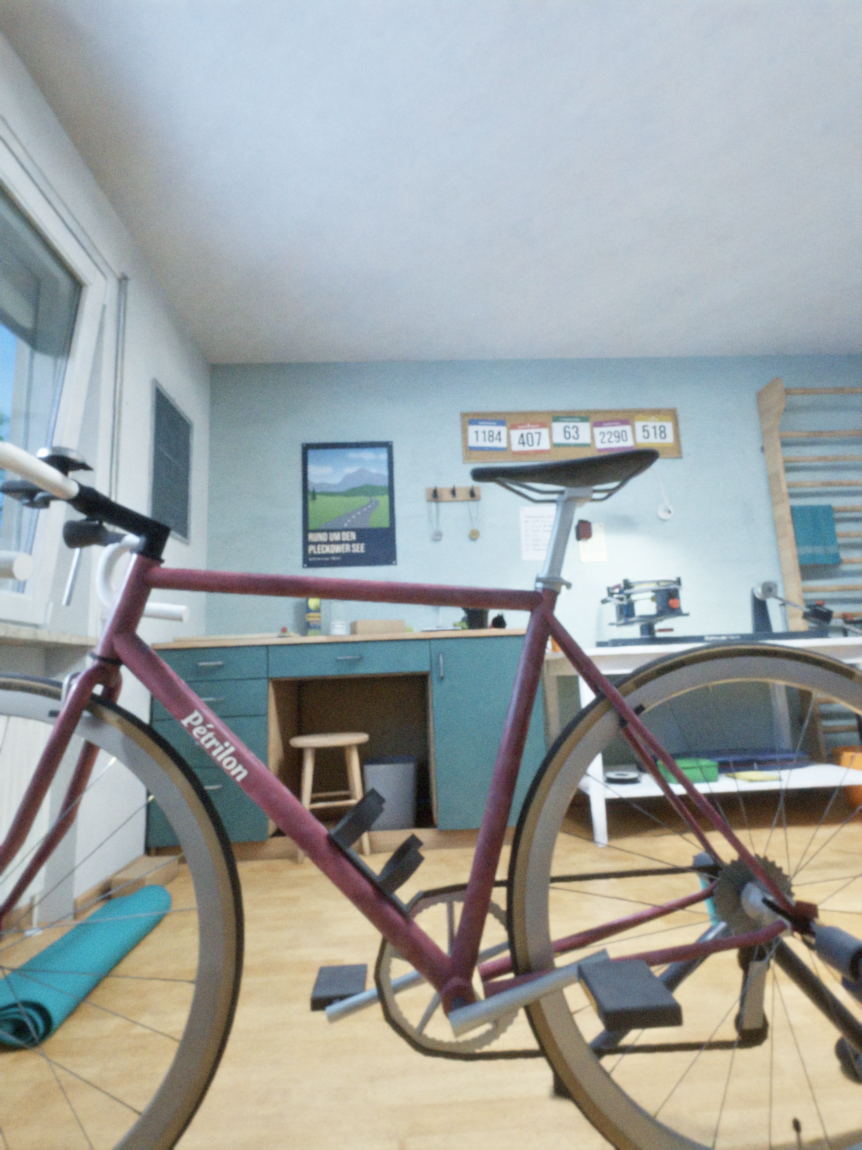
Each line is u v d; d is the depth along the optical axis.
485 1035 0.735
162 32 1.571
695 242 2.437
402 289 2.652
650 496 3.180
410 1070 1.000
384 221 2.253
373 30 1.589
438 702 2.322
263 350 3.088
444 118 1.848
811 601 3.121
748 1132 0.837
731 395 3.303
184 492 2.717
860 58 1.719
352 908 1.722
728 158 2.039
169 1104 0.659
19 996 1.136
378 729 2.884
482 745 2.302
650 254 2.496
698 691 3.014
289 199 2.131
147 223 2.213
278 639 2.323
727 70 1.737
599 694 0.765
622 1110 0.679
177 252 2.367
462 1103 0.918
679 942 1.422
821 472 3.249
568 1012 0.695
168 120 1.815
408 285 2.626
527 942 0.704
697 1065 0.982
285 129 1.861
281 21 1.557
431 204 2.182
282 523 3.063
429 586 0.770
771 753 2.603
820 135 1.965
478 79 1.731
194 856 0.704
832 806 2.675
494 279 2.611
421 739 2.885
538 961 0.701
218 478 3.088
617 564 3.107
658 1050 0.740
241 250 2.371
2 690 0.725
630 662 2.330
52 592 1.879
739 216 2.306
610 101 1.816
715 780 2.335
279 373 3.202
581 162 2.029
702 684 0.768
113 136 1.860
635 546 3.129
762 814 2.588
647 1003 0.536
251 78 1.700
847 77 1.773
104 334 2.036
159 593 2.419
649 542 3.136
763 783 2.288
